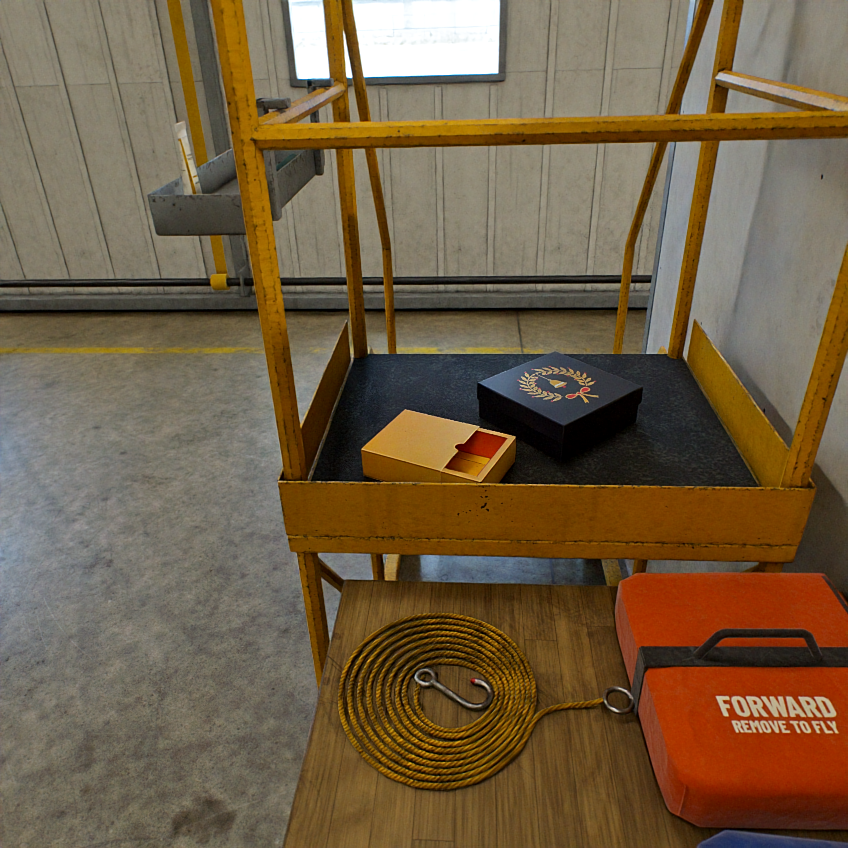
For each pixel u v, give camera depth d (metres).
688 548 0.952
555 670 0.867
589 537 0.954
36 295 4.618
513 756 0.763
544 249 4.257
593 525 0.943
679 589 0.863
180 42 3.719
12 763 1.796
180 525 2.628
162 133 4.067
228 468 2.955
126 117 4.036
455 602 0.973
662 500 0.915
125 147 4.115
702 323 1.589
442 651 0.891
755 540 0.938
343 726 0.803
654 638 0.799
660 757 0.713
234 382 3.659
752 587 0.862
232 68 0.695
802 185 1.109
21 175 4.244
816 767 0.659
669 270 1.861
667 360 1.436
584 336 4.038
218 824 1.643
